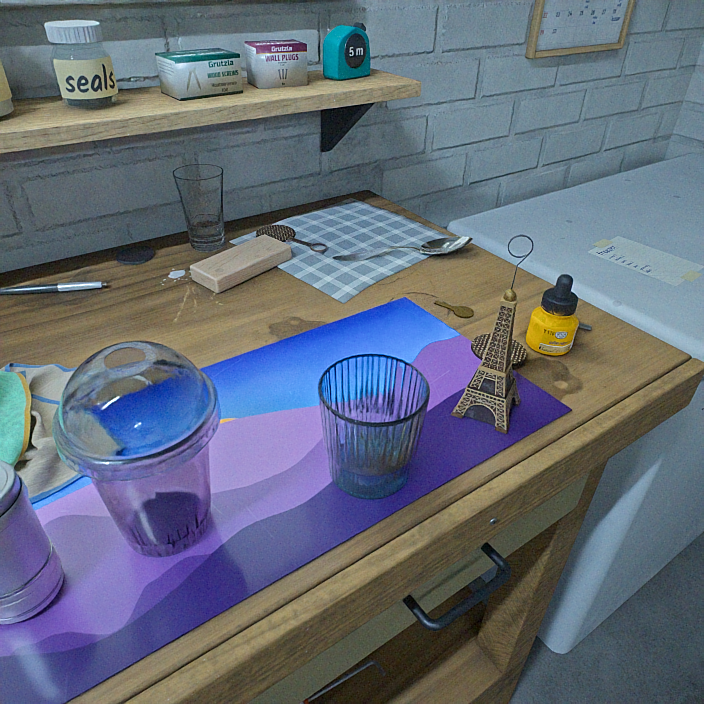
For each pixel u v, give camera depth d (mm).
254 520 433
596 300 839
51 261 781
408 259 800
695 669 1228
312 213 928
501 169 1221
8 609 351
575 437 518
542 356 619
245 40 784
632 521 950
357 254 803
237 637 362
